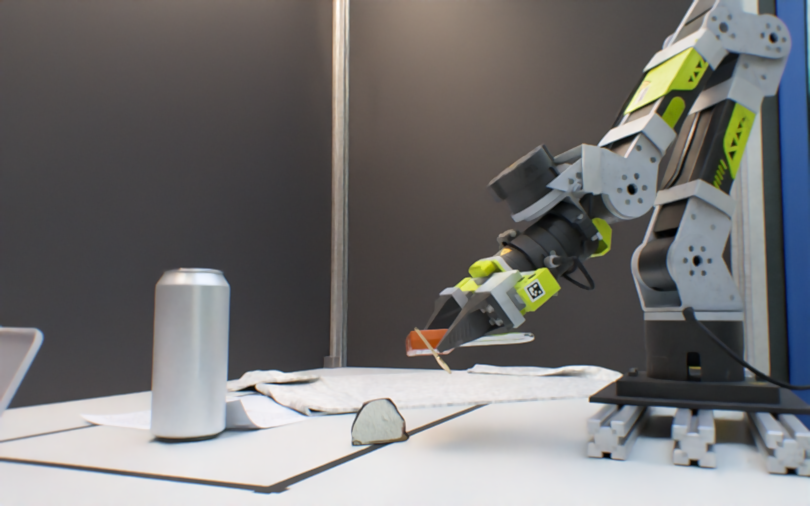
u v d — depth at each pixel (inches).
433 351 23.06
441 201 58.44
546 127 55.22
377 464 19.90
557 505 15.66
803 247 69.14
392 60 61.37
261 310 51.22
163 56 42.73
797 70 70.54
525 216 25.12
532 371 50.22
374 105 61.79
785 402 24.23
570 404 34.48
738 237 48.23
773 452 19.59
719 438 24.92
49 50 35.27
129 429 26.60
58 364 35.18
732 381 25.71
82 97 37.03
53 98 35.38
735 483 17.99
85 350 36.72
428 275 58.42
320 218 59.59
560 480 18.09
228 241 47.89
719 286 26.47
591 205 24.76
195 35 45.52
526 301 21.43
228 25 48.76
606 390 27.81
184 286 23.77
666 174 29.06
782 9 71.56
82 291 36.64
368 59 62.38
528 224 55.20
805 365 68.33
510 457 21.01
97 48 38.06
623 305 51.81
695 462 20.62
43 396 34.35
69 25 36.43
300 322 56.13
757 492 17.07
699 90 26.89
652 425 27.86
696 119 28.94
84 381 36.61
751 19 27.90
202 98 45.93
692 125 29.02
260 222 51.42
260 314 51.09
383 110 61.38
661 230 27.91
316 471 18.99
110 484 17.67
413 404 32.62
